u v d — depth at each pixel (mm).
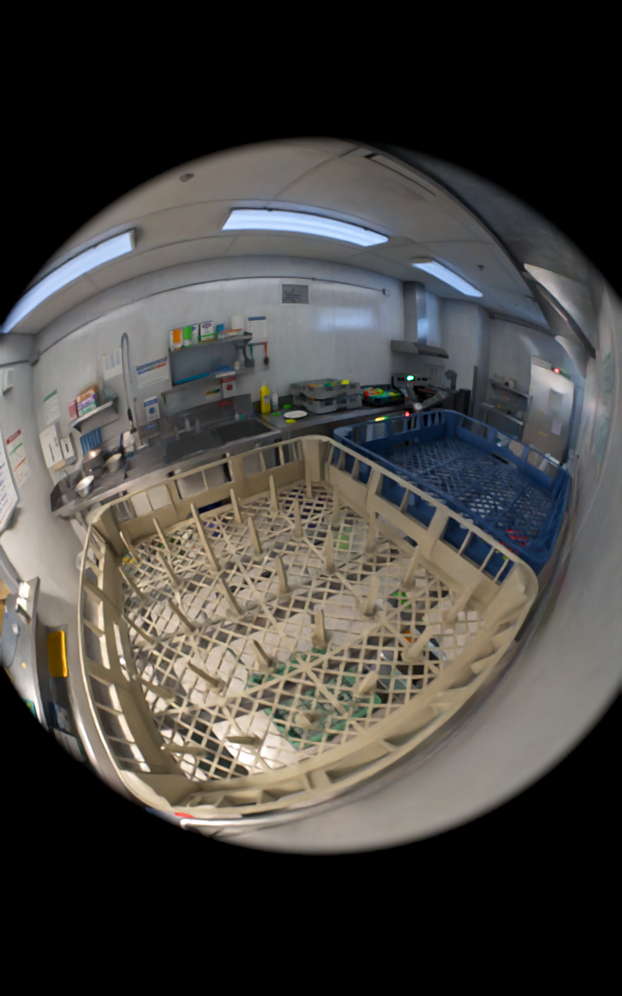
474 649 223
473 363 2994
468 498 521
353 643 261
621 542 66
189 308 1494
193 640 250
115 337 1209
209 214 477
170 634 250
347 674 225
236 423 2159
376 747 119
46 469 1170
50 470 1251
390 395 2520
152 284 1114
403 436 673
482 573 273
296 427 2039
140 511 1558
